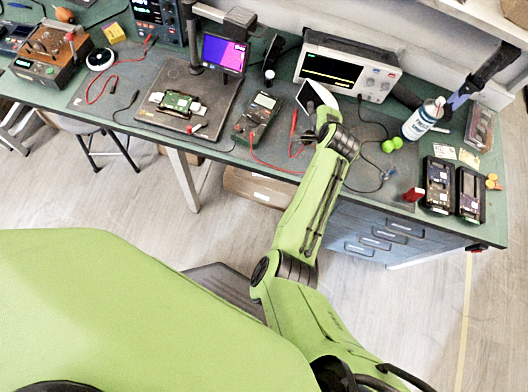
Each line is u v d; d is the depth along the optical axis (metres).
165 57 0.904
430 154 0.909
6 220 1.355
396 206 0.824
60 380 0.081
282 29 1.009
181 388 0.089
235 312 0.133
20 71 0.769
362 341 1.395
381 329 1.427
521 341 1.484
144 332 0.100
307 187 0.524
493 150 0.961
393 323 1.444
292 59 0.969
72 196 1.454
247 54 0.738
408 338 1.425
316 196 0.511
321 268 1.501
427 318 1.473
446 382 1.361
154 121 0.800
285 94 0.909
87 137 1.580
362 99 0.948
